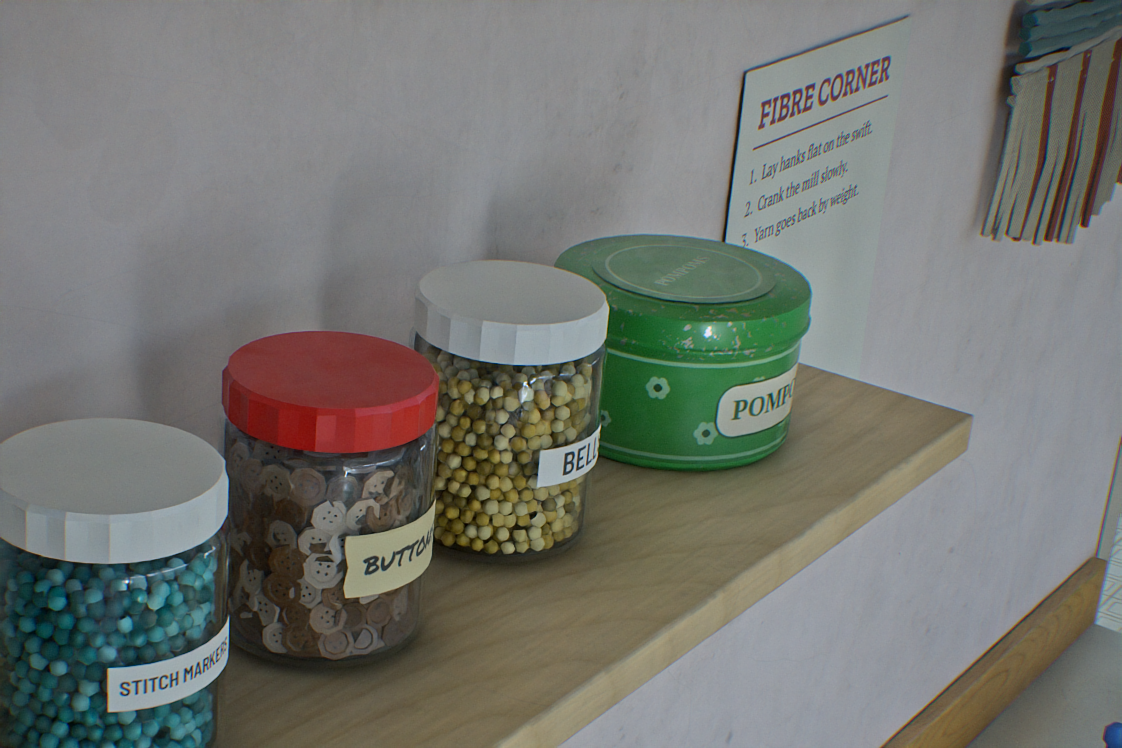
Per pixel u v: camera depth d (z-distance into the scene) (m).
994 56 1.559
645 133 1.178
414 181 1.013
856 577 1.652
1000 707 2.014
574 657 0.826
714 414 0.974
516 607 0.859
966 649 1.935
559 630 0.845
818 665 1.643
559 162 1.114
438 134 1.017
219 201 0.902
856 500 0.977
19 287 0.821
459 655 0.821
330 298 0.987
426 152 1.014
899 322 1.565
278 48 0.903
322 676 0.800
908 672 1.822
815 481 0.988
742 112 1.255
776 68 1.274
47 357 0.846
